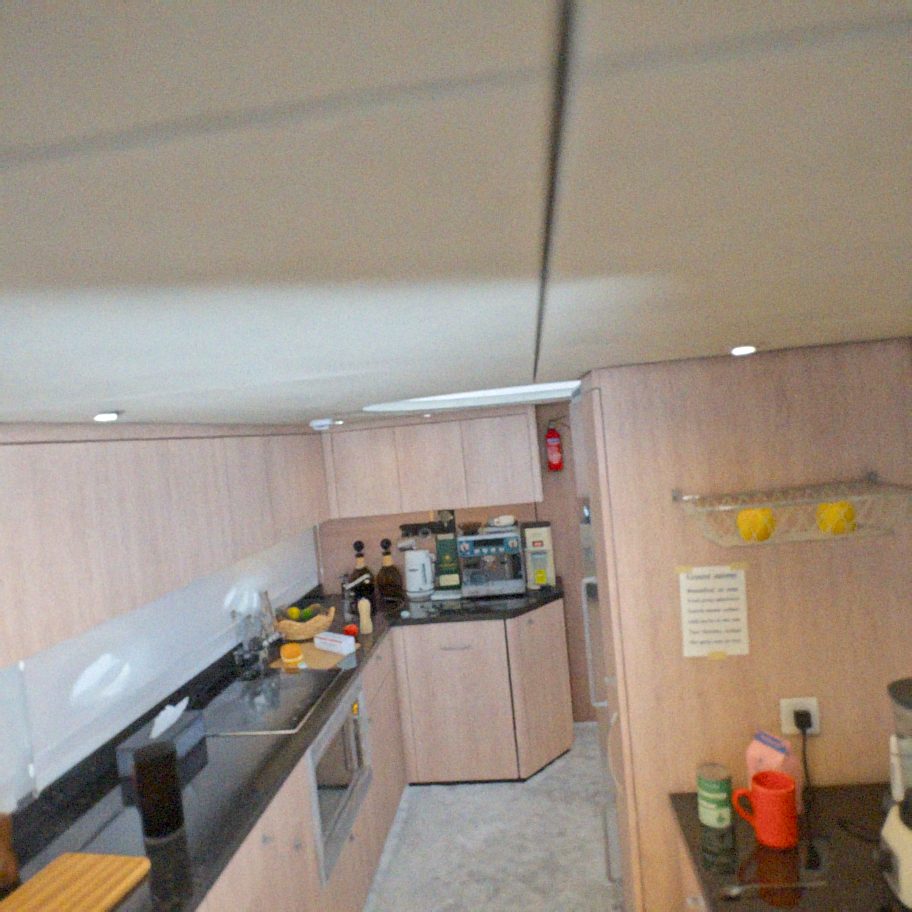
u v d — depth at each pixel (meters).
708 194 0.382
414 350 0.950
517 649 3.389
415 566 3.849
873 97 0.274
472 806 3.263
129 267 0.416
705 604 1.581
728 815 1.445
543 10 0.197
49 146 0.250
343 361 0.997
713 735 1.592
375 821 2.826
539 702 3.495
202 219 0.345
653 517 1.586
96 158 0.264
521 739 3.390
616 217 0.411
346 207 0.349
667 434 1.575
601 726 2.339
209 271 0.444
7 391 0.956
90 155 0.262
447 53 0.215
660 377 1.572
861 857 1.301
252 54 0.205
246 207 0.335
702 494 1.572
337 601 3.928
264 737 2.140
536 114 0.264
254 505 2.782
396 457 3.731
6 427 1.487
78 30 0.185
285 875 1.877
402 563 4.082
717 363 1.557
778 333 1.183
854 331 1.274
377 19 0.194
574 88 0.248
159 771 1.603
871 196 0.413
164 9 0.180
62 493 1.649
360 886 2.537
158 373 0.927
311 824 2.109
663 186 0.362
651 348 1.241
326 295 0.549
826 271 0.646
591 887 2.602
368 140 0.273
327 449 3.771
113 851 1.569
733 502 1.566
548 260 0.533
